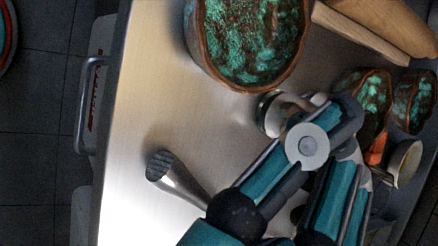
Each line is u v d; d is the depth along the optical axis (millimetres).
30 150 1030
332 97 73
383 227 667
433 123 616
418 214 644
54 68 992
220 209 65
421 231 633
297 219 114
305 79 378
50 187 1113
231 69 304
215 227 64
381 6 319
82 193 707
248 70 314
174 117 295
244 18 292
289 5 298
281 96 330
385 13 330
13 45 825
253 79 303
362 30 377
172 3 256
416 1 477
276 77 297
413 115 577
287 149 67
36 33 922
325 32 371
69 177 1145
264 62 319
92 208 305
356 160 77
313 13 320
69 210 1186
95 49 564
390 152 581
